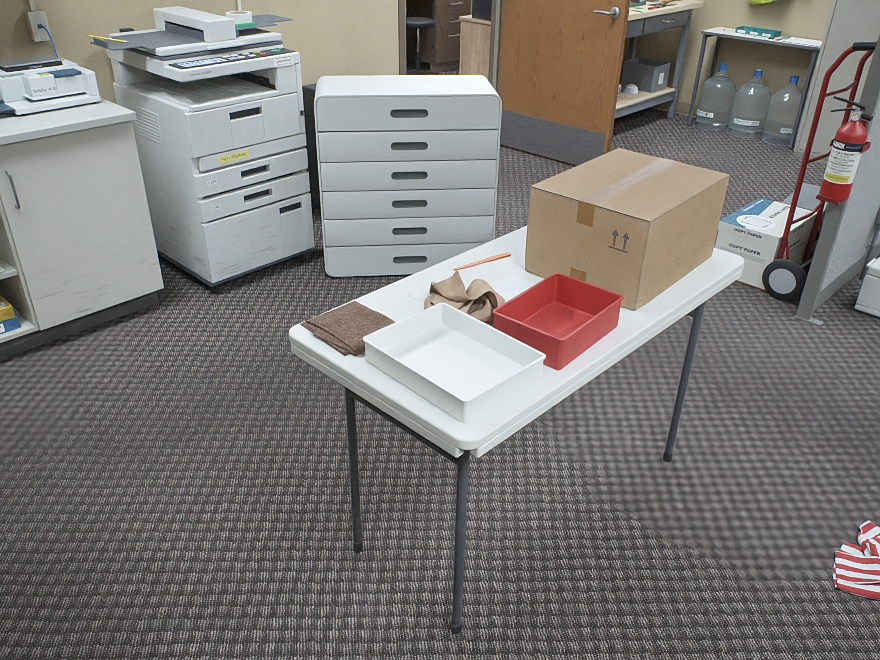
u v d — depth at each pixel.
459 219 3.590
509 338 1.696
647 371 3.034
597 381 2.967
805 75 5.656
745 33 5.669
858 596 2.092
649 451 2.607
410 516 2.320
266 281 3.647
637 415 2.782
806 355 3.160
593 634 1.969
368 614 2.009
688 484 2.467
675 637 1.966
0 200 2.753
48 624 1.966
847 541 2.266
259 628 1.966
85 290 3.089
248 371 2.982
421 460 2.544
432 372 1.670
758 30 5.717
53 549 2.183
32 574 2.104
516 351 1.694
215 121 3.163
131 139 2.997
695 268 2.157
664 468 2.533
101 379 2.917
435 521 2.304
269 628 1.966
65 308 3.057
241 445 2.594
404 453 2.574
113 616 1.990
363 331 1.792
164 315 3.348
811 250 3.852
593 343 1.782
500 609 2.030
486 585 2.099
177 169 3.287
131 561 2.150
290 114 3.417
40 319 3.000
